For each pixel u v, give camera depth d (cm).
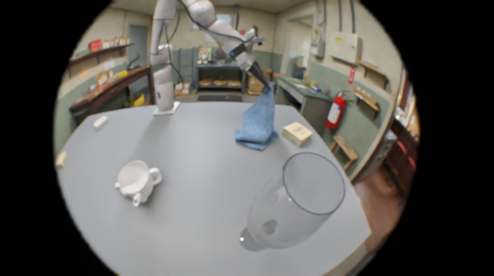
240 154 41.7
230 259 17.1
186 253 16.8
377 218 56.2
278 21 223.6
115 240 11.9
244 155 41.4
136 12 108.6
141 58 220.4
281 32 226.1
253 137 42.8
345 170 99.6
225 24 27.8
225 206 27.6
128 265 8.3
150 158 36.1
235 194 30.5
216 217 25.1
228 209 27.0
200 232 21.6
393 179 86.1
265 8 196.3
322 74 138.2
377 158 77.8
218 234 21.8
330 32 86.3
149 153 37.7
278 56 268.2
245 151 42.9
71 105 49.0
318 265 12.8
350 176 96.5
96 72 87.3
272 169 37.5
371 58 50.3
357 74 77.9
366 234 13.7
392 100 39.5
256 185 32.9
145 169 28.4
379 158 82.5
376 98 59.7
